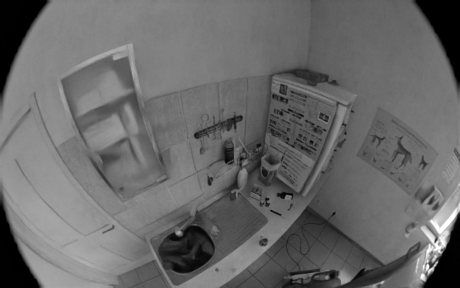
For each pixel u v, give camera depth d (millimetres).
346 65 817
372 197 973
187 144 732
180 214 978
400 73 436
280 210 1019
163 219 882
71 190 447
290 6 631
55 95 210
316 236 1496
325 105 671
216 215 1007
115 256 835
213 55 575
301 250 1383
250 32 611
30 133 170
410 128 507
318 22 784
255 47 685
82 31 176
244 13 522
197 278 635
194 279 627
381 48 480
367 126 877
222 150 933
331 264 1136
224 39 558
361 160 1018
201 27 463
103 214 534
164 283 1056
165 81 508
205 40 510
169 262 686
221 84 680
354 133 1008
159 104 535
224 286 1106
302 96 765
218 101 724
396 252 601
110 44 287
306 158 922
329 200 1480
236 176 1211
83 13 129
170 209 882
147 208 743
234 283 1136
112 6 196
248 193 1157
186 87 582
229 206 1067
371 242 994
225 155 902
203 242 955
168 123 605
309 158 901
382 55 505
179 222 944
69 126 302
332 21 683
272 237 855
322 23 763
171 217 928
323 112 699
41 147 251
